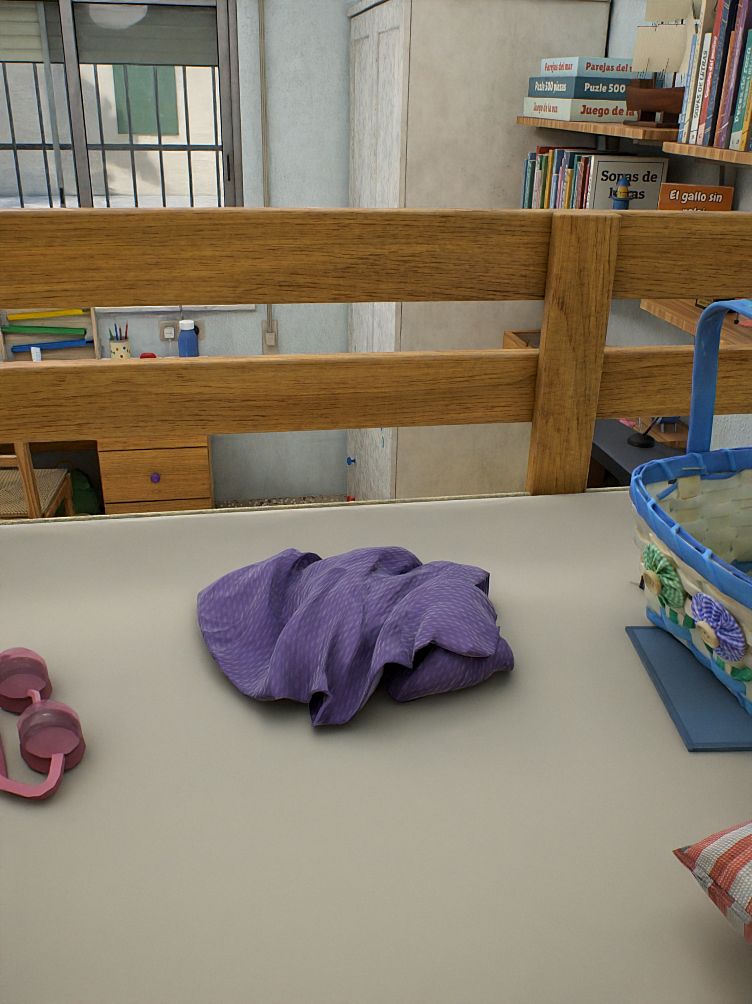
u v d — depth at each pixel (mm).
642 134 1732
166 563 714
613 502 843
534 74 2436
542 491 877
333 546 748
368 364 807
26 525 774
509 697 567
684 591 557
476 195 2549
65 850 443
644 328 2341
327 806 477
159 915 410
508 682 582
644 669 598
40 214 703
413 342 2704
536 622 649
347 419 826
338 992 377
